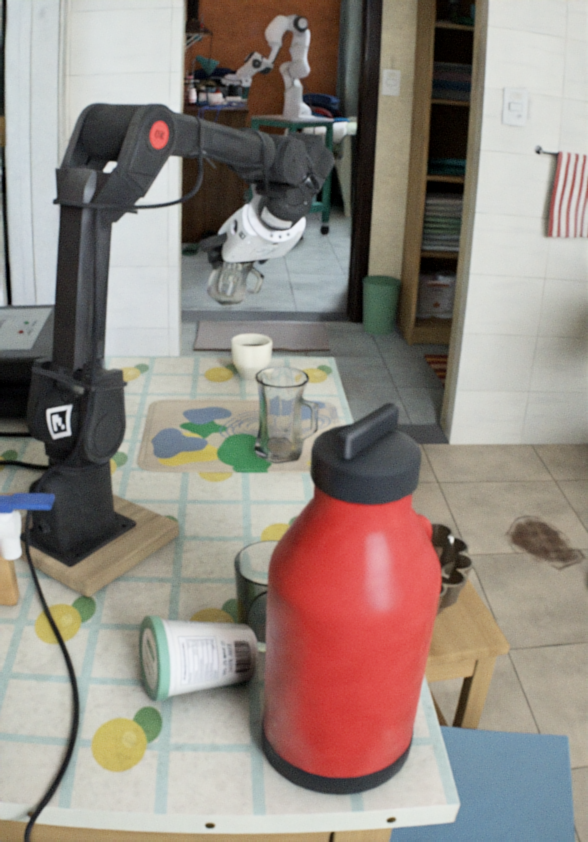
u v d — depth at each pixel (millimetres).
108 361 1322
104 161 765
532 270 2560
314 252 5137
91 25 2155
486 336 2650
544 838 855
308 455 1055
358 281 3831
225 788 569
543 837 857
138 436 1087
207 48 6249
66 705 638
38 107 2130
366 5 3319
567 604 2003
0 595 745
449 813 561
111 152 736
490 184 2434
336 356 3515
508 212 2475
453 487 2543
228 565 836
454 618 1261
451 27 3083
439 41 3354
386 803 559
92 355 731
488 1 2189
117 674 678
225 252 1145
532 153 2395
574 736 1575
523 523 2359
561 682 1735
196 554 851
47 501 593
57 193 729
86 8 2130
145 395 1207
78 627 732
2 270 2293
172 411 1158
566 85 2301
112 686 664
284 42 6266
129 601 773
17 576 795
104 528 830
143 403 1181
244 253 1143
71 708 635
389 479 480
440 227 3489
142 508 894
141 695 657
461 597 1311
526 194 2451
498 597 2035
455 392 2743
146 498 947
